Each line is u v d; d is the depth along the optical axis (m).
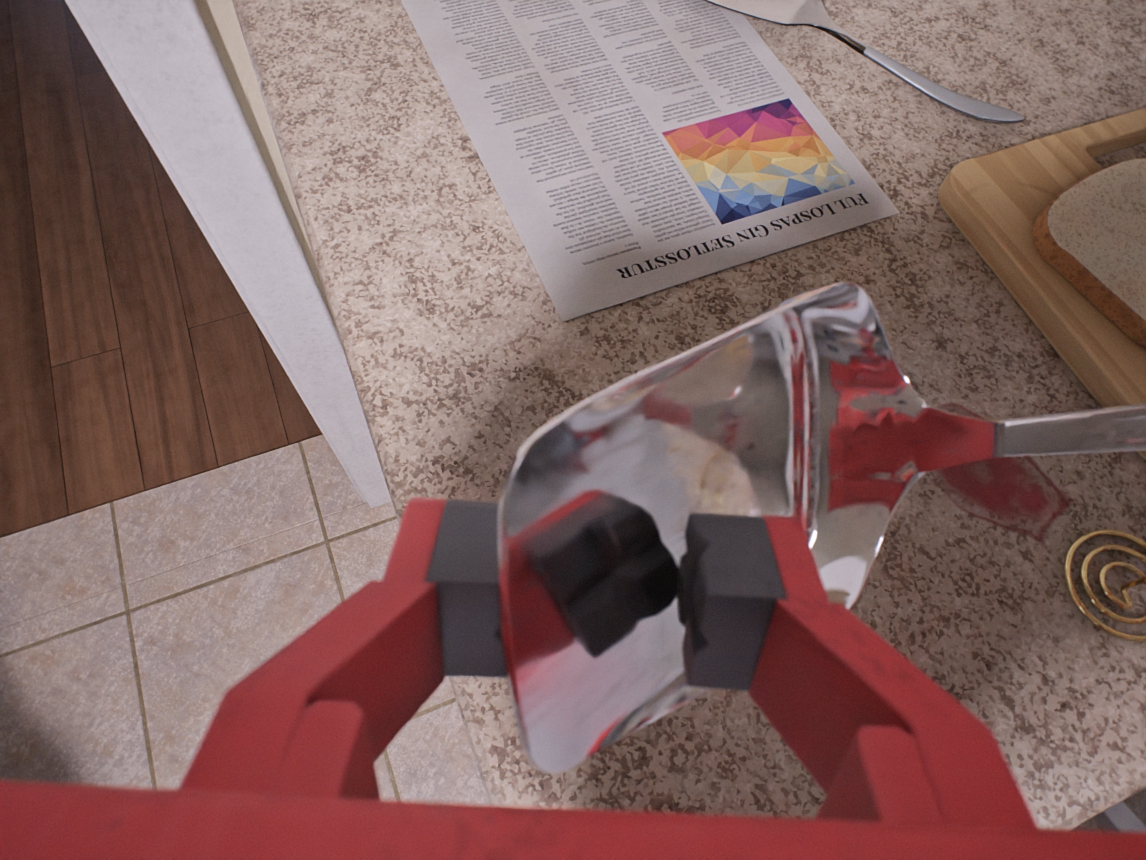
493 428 0.340
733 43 0.470
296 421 1.345
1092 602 0.315
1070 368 0.371
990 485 0.340
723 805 0.275
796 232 0.402
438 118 0.427
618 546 0.092
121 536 1.233
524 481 0.075
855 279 0.390
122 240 1.505
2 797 0.053
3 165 1.577
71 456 1.292
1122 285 0.361
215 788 0.061
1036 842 0.054
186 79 0.521
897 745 0.068
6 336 1.392
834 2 0.496
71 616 1.171
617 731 0.094
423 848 0.051
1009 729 0.293
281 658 0.073
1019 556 0.326
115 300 1.440
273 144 0.611
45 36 1.763
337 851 0.051
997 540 0.329
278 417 1.346
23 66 1.714
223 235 0.651
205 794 0.055
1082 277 0.368
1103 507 0.339
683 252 0.391
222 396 1.359
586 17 0.473
